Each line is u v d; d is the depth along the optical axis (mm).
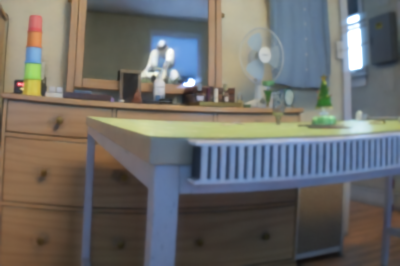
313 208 2050
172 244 460
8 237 1679
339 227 2045
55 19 2437
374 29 3355
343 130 635
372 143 475
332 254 2053
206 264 1769
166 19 2458
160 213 466
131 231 1761
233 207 1847
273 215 1862
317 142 466
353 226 2564
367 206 3107
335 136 502
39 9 2435
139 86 2270
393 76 3129
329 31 2536
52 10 2445
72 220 1737
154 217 465
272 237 1837
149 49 2405
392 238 2137
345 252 2050
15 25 2395
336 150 467
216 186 481
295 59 2464
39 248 1689
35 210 1723
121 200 1786
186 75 2404
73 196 1761
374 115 3328
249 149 455
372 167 468
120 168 1816
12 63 2347
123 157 719
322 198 2069
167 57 2410
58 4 2458
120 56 2372
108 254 1724
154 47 2412
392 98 3111
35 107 1820
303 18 2520
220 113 1936
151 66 2386
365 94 3498
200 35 2468
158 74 2298
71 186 1769
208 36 2469
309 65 2472
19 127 1791
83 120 1839
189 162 474
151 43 2414
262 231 1837
